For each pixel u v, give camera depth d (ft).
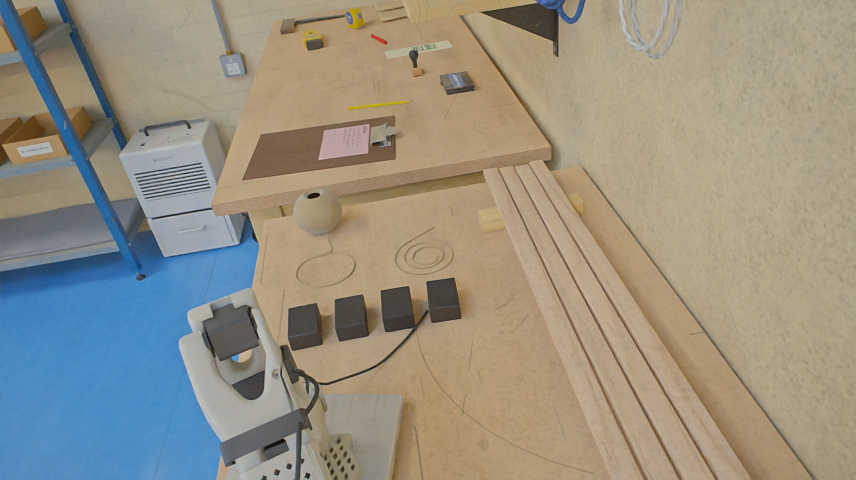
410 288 2.757
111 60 7.979
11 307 8.228
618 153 2.920
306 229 3.157
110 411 6.391
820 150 1.536
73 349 7.318
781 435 1.933
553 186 3.098
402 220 3.243
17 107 8.175
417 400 2.215
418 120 4.479
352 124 4.552
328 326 2.615
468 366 2.320
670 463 1.876
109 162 8.779
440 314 2.517
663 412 1.891
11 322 7.941
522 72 4.562
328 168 4.010
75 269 8.821
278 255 3.120
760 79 1.730
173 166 7.910
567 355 2.139
